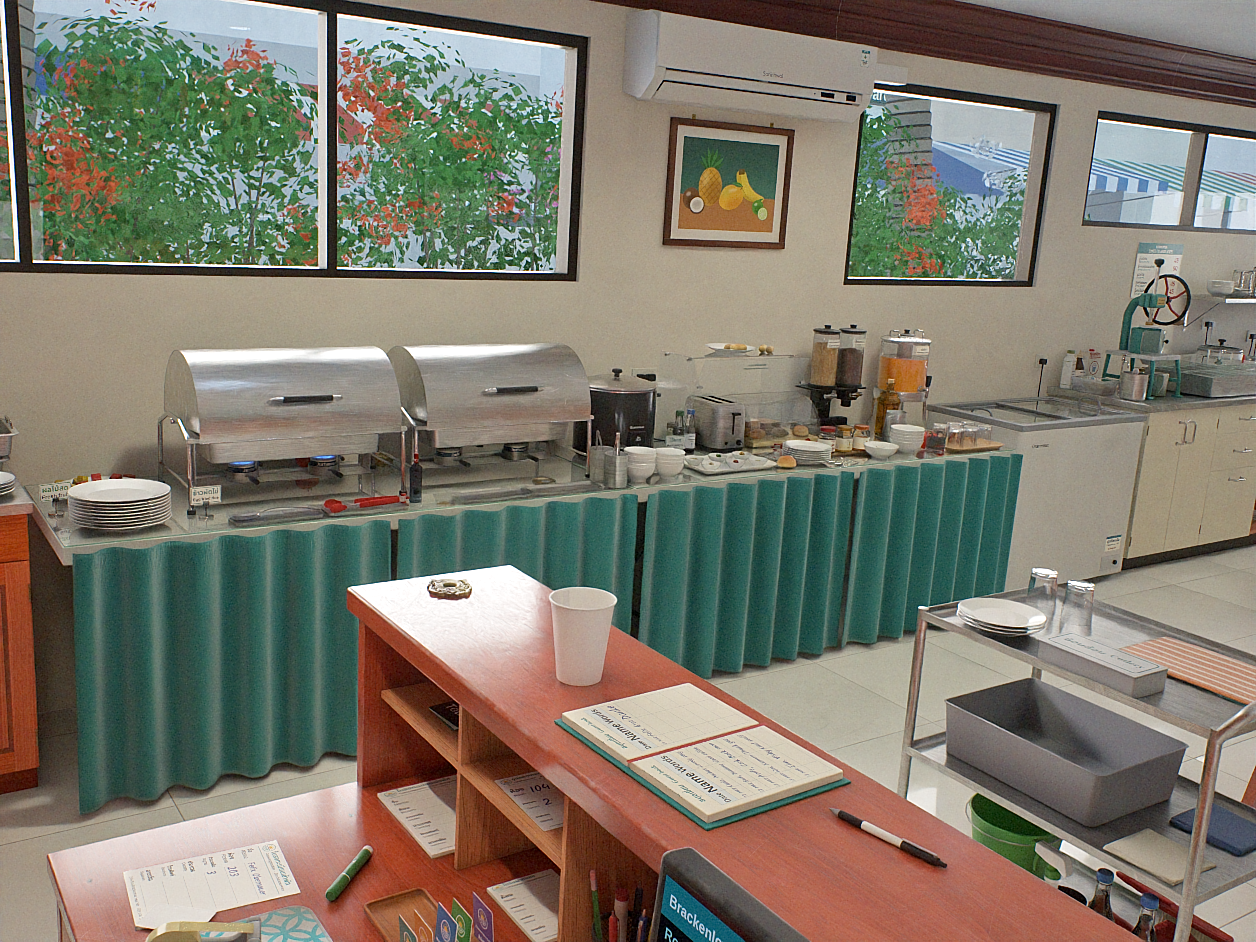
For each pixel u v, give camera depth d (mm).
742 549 4333
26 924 2782
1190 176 6762
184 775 3381
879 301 5529
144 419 3826
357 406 3645
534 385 3994
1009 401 6035
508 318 4474
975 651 4878
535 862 1757
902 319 5638
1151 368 6052
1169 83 6341
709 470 4382
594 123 4500
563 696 1538
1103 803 2515
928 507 4874
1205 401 6114
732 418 4737
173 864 1700
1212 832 2514
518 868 1739
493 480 4087
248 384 3483
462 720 1675
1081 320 6389
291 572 3420
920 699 4360
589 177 4537
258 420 3479
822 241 5257
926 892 1143
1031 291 6112
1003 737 2676
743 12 4745
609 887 1504
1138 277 6574
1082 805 2524
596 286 4659
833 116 4952
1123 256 6470
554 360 4088
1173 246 6690
